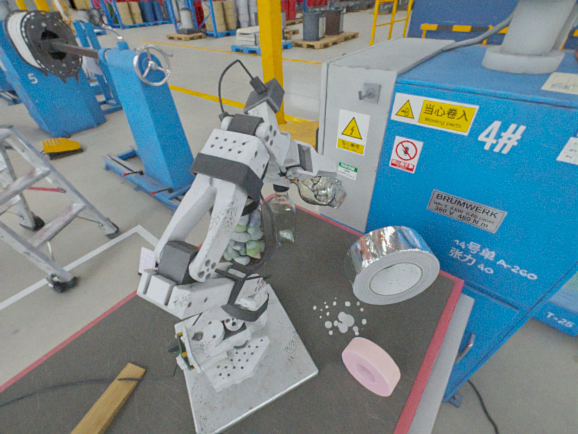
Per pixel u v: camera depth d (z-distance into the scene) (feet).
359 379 1.199
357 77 2.085
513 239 1.978
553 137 1.561
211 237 0.742
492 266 2.181
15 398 1.201
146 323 1.465
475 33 22.833
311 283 1.628
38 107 9.748
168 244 0.756
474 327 2.554
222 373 1.181
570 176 1.602
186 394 1.201
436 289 1.569
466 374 3.001
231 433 1.091
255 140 0.792
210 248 0.732
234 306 1.137
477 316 2.470
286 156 1.045
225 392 1.168
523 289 2.119
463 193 2.032
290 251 1.831
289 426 1.102
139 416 1.144
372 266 1.277
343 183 2.706
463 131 1.825
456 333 1.462
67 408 1.175
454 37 23.809
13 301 4.915
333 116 2.389
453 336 1.451
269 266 1.738
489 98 1.652
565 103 1.462
